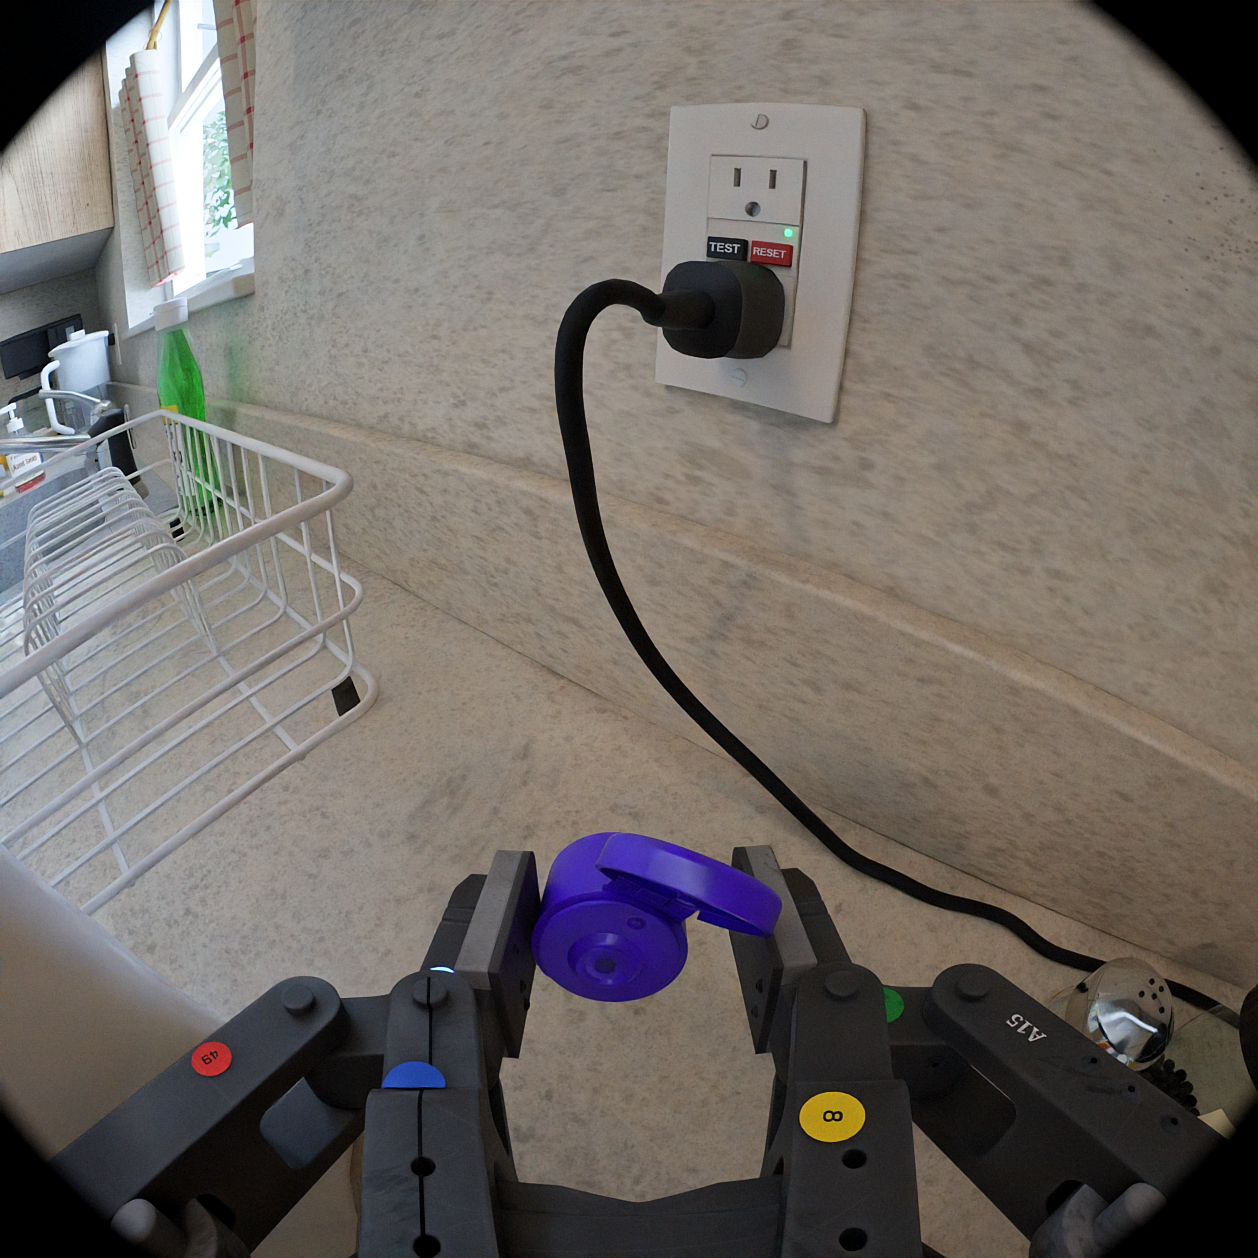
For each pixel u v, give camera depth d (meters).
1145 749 0.134
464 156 0.198
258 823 0.209
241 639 0.276
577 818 0.231
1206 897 0.126
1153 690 0.141
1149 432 0.111
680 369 0.197
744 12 0.106
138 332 0.619
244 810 0.213
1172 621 0.128
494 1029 0.069
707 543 0.214
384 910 0.187
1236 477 0.095
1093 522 0.137
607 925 0.090
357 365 0.318
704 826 0.230
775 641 0.213
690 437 0.215
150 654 0.292
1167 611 0.128
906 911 0.193
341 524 0.379
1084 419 0.125
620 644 0.263
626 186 0.172
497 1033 0.071
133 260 0.674
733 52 0.119
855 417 0.174
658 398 0.214
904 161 0.116
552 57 0.148
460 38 0.158
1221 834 0.118
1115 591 0.140
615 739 0.268
